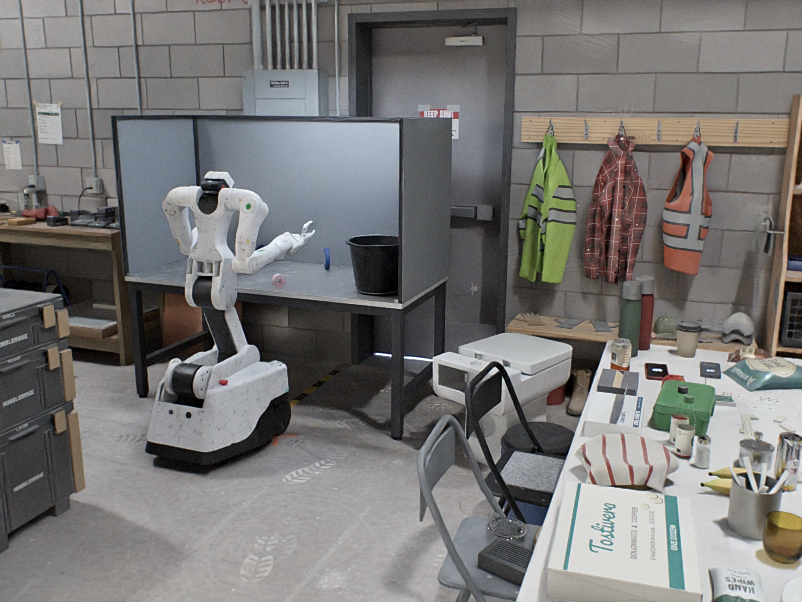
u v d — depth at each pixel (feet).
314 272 14.520
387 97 15.828
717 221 13.575
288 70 15.129
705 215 13.424
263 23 15.628
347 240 12.820
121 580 8.996
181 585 8.909
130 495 10.968
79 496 10.931
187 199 11.947
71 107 17.680
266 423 12.339
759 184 13.217
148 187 14.500
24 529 10.069
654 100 13.508
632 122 13.563
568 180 14.089
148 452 11.835
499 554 6.651
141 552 9.565
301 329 16.938
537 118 14.097
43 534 9.954
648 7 13.183
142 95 16.970
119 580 8.996
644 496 5.611
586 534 5.104
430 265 13.302
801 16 12.458
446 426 13.425
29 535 9.928
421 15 14.476
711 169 13.420
